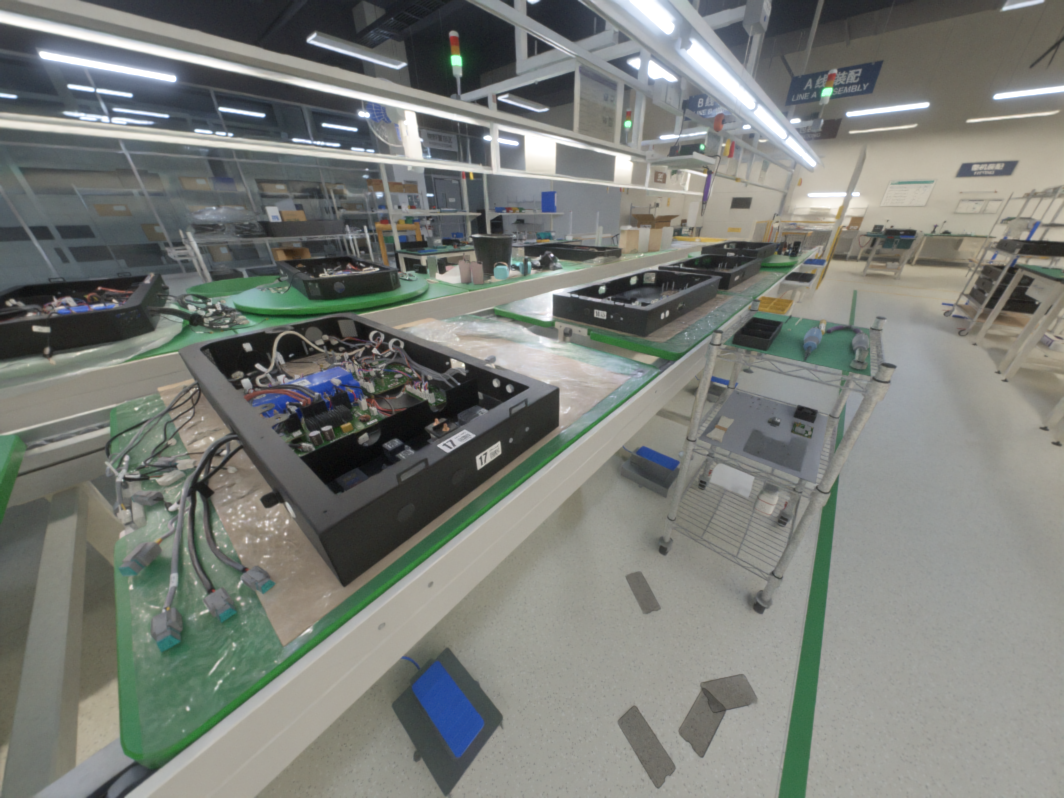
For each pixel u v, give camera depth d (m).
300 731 0.370
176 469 0.603
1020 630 1.089
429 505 0.488
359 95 1.722
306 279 1.539
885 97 8.313
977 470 1.772
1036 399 2.448
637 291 1.950
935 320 4.246
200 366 0.768
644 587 1.221
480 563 0.542
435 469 0.477
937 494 1.621
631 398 0.858
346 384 0.802
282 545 0.469
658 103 1.713
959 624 1.107
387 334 1.066
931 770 0.814
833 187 9.488
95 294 1.350
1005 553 1.338
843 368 0.765
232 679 0.336
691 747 0.854
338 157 1.736
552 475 0.637
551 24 7.985
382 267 1.998
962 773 0.809
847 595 1.194
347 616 0.392
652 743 0.860
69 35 1.087
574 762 0.831
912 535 1.415
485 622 1.117
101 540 0.836
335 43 4.232
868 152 8.826
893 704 0.926
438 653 1.037
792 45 5.303
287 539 0.478
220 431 0.712
